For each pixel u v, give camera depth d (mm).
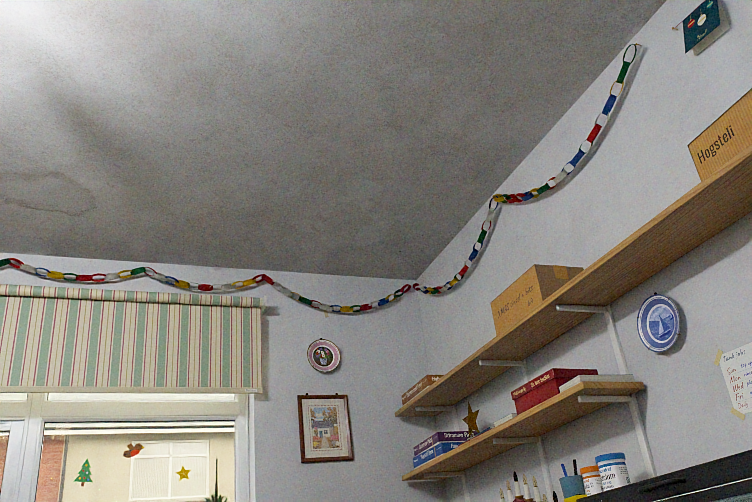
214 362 2868
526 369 2478
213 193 2604
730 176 1464
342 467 2914
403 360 3257
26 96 2043
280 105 2194
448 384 2681
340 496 2854
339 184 2636
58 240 2797
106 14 1803
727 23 1735
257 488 2754
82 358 2692
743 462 1188
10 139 2209
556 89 2261
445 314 3151
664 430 1846
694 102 1831
